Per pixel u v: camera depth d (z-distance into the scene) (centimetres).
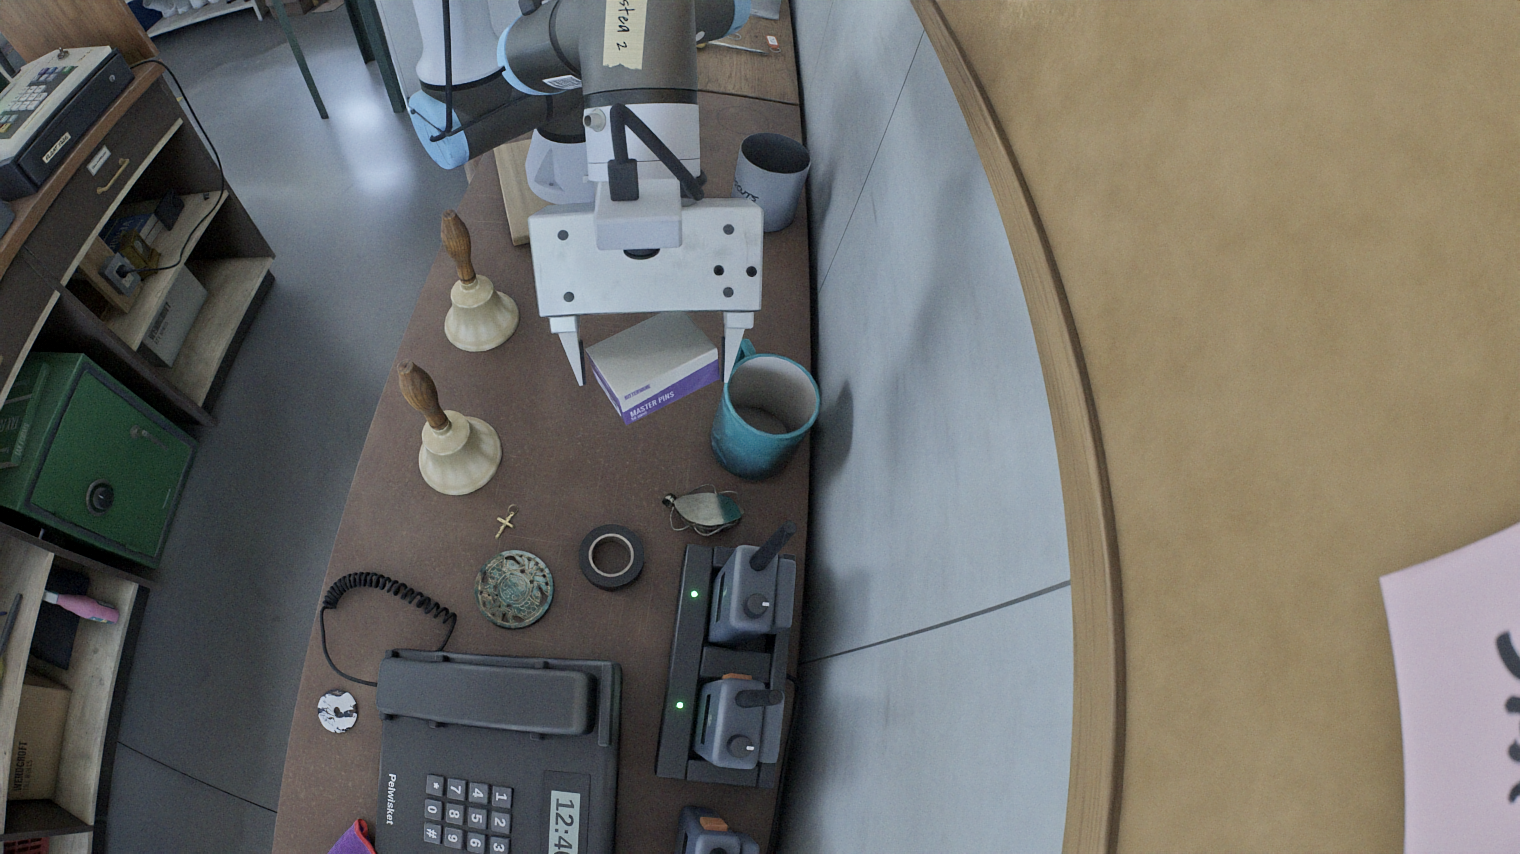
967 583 25.1
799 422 51.8
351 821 43.0
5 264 71.5
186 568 141.0
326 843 42.1
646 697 47.5
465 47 41.1
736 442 48.8
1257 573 8.6
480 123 48.0
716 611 43.7
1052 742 16.5
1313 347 7.1
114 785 117.0
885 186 41.5
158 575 139.9
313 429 156.4
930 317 32.5
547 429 56.2
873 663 34.8
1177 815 9.2
